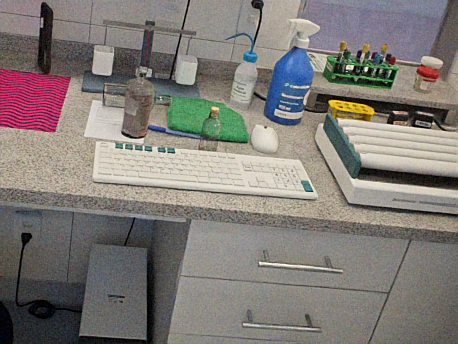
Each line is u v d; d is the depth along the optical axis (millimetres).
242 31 1565
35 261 1881
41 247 1858
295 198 1111
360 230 1080
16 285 1912
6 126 1177
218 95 1498
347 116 1450
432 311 1227
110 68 1396
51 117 1242
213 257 1126
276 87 1375
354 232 1082
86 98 1356
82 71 1496
